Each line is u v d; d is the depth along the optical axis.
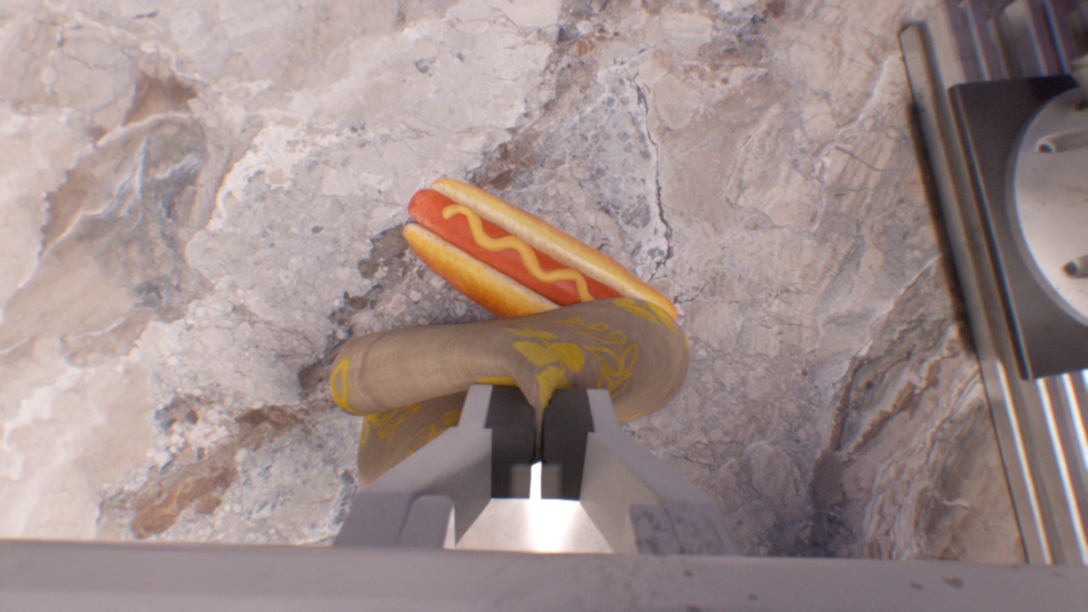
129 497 0.209
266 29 0.242
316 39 0.245
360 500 0.056
